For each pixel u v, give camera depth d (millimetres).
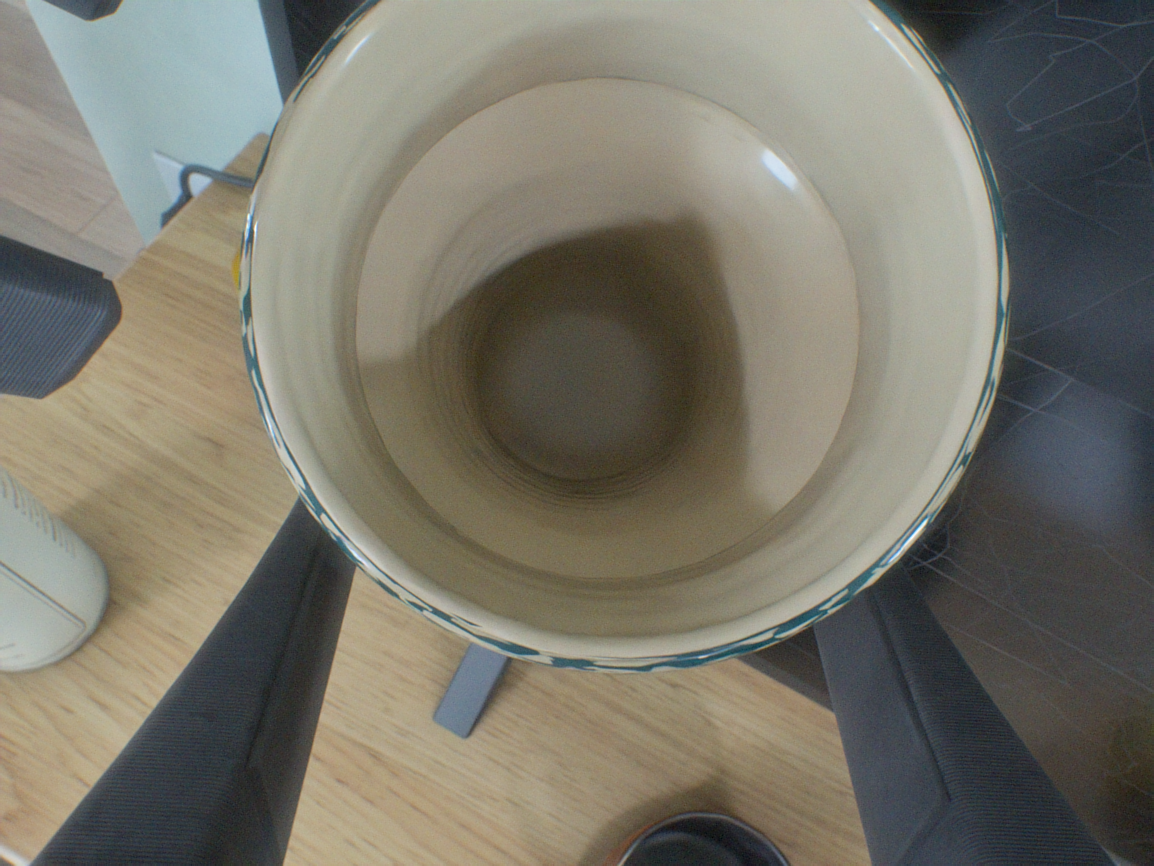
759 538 110
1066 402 179
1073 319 163
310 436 91
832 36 96
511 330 191
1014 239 156
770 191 129
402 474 112
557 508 144
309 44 208
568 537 131
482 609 90
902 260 104
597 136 131
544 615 93
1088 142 137
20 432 461
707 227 143
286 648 90
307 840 387
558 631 90
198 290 510
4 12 1375
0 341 75
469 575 96
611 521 139
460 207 132
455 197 130
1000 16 129
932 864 85
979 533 228
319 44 206
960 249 94
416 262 131
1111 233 146
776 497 127
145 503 450
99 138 721
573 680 429
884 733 95
